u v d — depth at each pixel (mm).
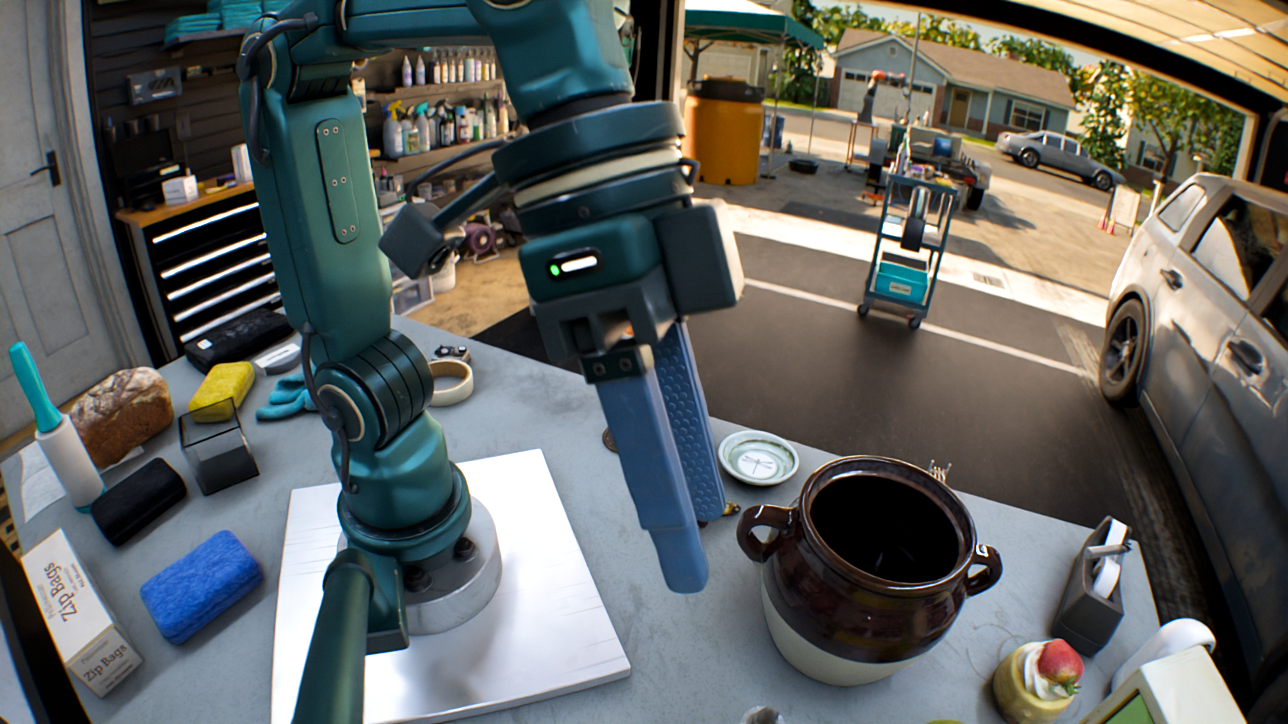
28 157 1245
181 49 1587
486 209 3882
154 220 1464
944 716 362
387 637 319
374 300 341
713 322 3008
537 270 169
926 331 3078
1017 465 1987
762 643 442
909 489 434
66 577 325
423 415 398
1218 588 1264
